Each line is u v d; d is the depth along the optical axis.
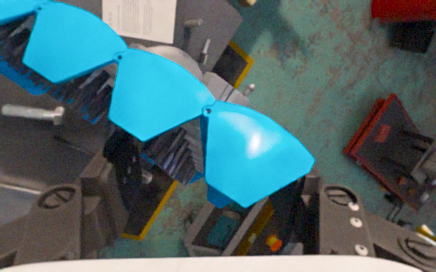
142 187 1.539
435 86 2.767
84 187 0.074
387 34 2.098
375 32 2.023
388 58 2.219
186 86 0.075
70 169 0.466
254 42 1.551
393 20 1.859
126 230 1.595
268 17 1.534
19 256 0.052
